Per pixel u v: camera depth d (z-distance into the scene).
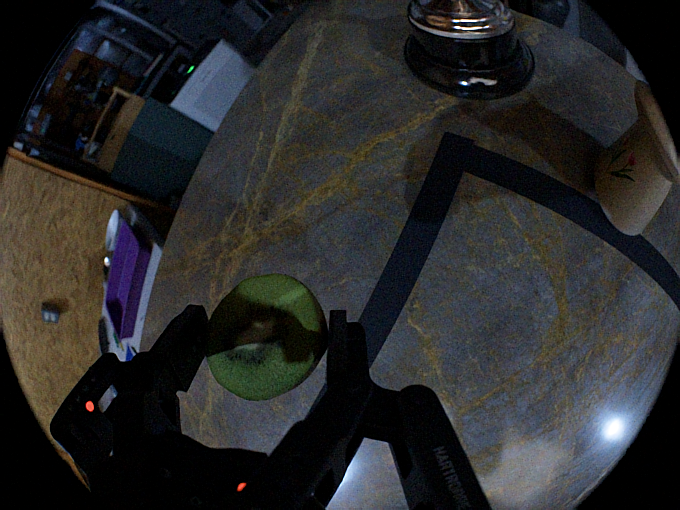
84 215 0.685
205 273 0.314
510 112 0.190
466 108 0.210
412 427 0.059
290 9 1.948
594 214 0.146
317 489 0.059
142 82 1.158
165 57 1.097
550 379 0.143
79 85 0.710
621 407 0.091
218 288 0.299
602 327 0.129
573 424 0.119
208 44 0.963
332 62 0.293
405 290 0.208
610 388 0.108
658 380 0.061
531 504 0.103
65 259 0.644
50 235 0.552
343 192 0.248
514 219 0.180
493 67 0.177
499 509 0.119
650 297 0.101
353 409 0.066
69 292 0.685
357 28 0.291
